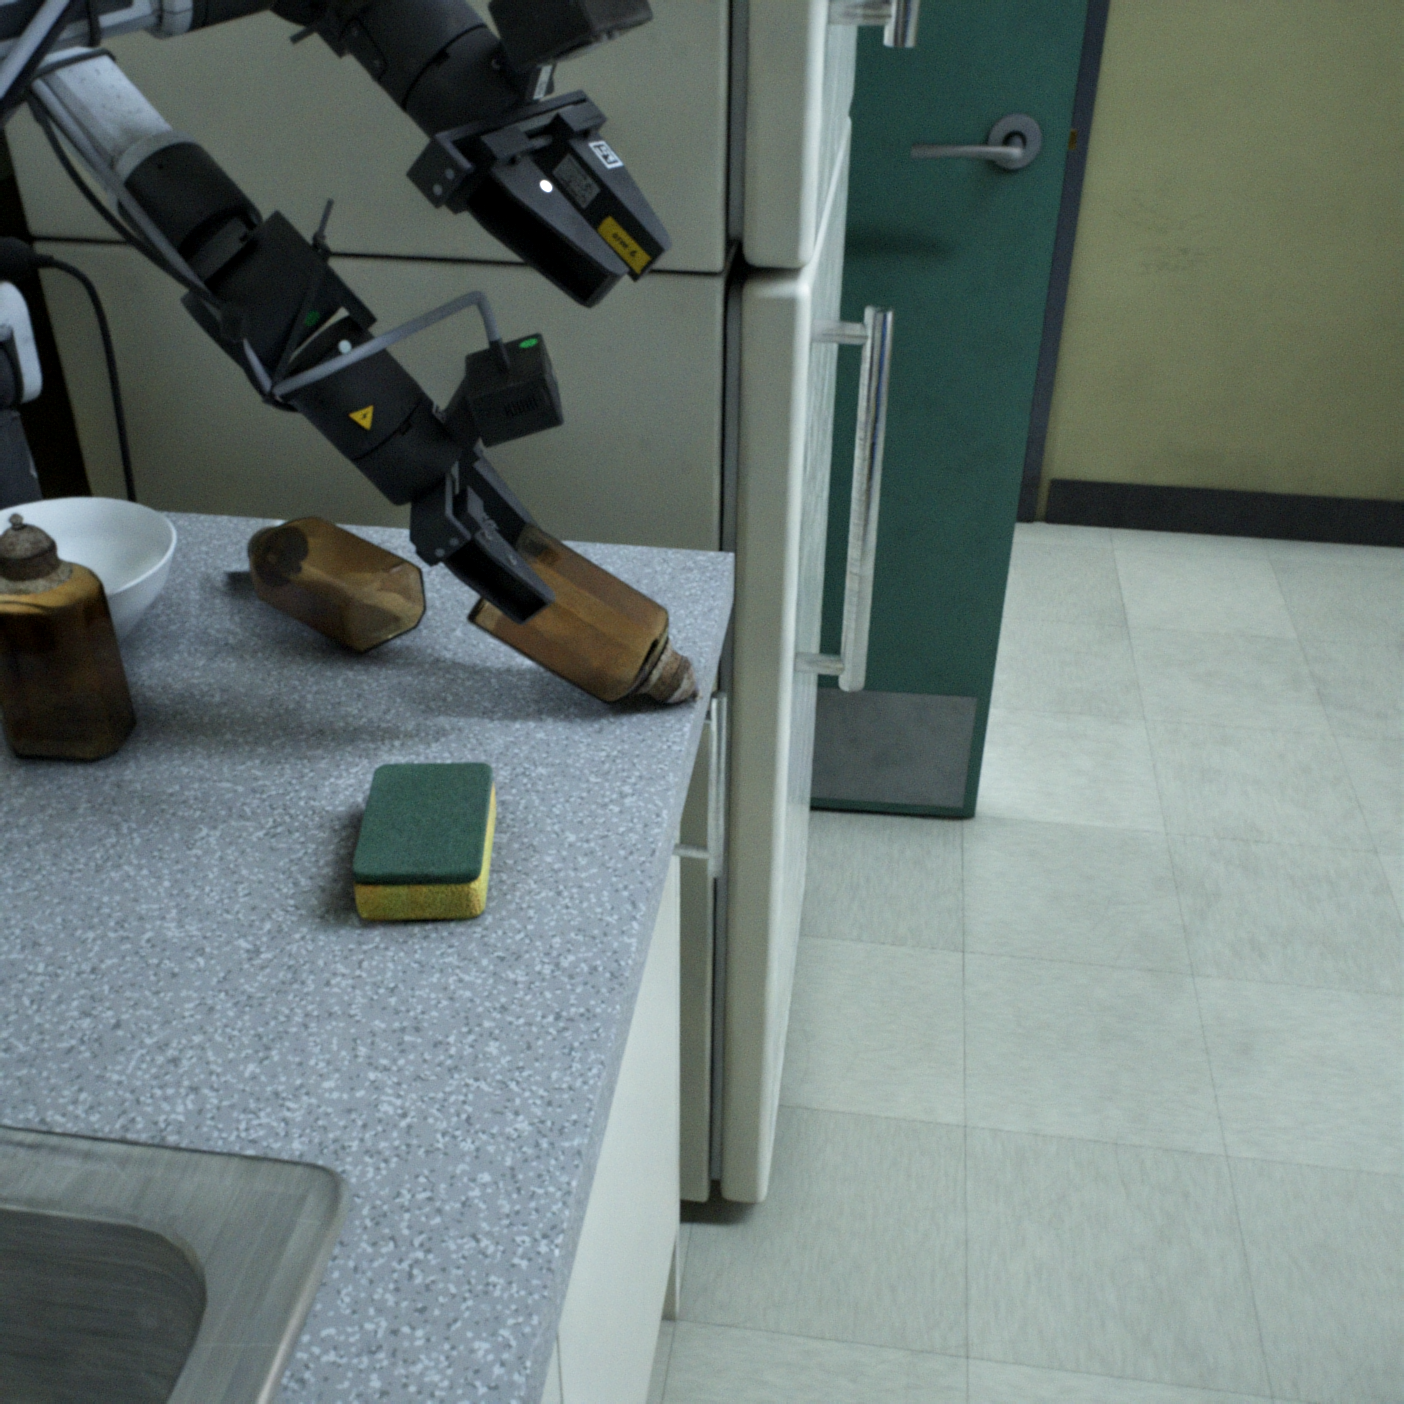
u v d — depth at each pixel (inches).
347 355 31.12
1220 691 102.76
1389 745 97.64
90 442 49.19
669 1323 62.83
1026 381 75.11
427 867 29.87
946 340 74.38
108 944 29.81
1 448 41.71
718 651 41.27
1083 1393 60.39
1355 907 84.62
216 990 28.78
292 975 29.13
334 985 28.91
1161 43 102.78
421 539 31.69
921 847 88.71
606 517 48.07
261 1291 23.30
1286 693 102.61
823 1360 61.49
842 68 50.25
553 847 32.39
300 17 29.33
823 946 81.68
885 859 87.77
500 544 33.48
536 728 36.07
